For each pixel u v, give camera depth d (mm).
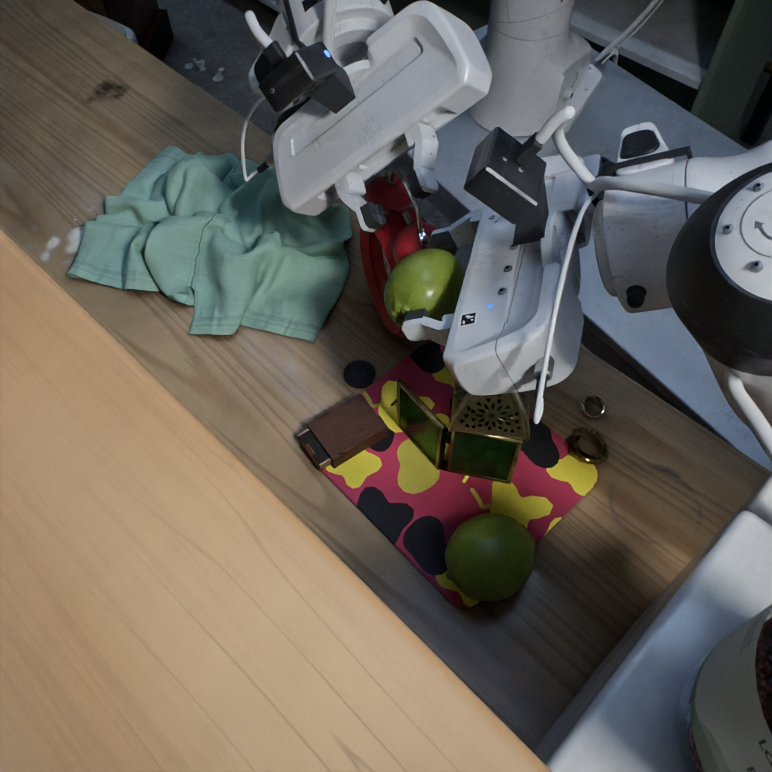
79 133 925
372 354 723
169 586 80
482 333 470
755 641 232
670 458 651
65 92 972
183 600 79
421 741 71
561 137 467
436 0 2368
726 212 321
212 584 80
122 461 88
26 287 104
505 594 553
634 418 674
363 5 569
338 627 77
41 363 97
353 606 78
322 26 576
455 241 581
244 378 712
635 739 287
